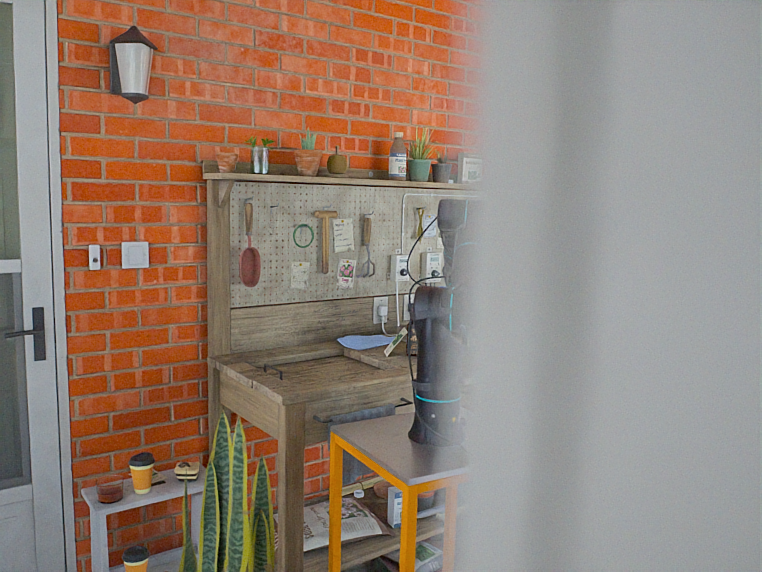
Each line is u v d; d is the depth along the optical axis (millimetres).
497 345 86
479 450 90
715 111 61
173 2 2158
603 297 72
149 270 2220
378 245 2741
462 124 2994
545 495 84
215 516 1714
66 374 2098
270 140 2325
